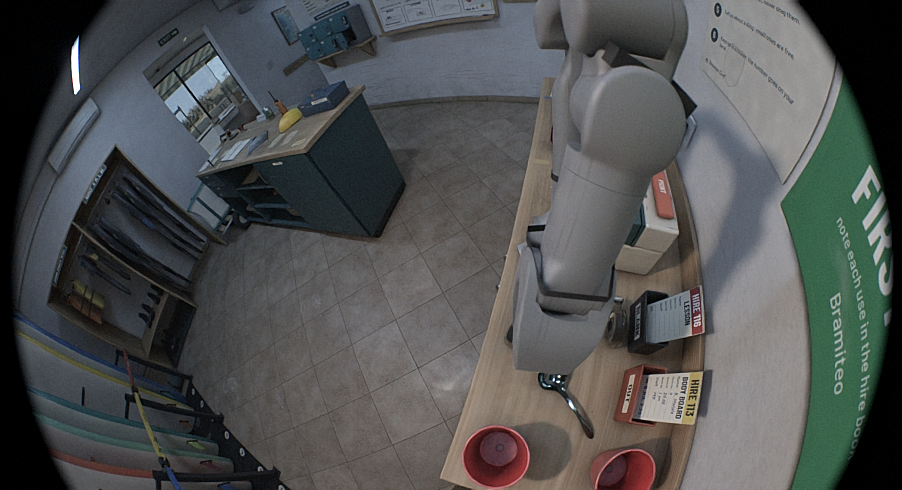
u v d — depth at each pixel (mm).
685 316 340
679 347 421
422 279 1682
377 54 2215
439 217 1879
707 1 156
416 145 2356
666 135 106
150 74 1668
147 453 569
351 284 1789
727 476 155
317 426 1375
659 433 359
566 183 166
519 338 226
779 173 158
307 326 1718
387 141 2512
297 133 1208
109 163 970
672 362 413
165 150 1706
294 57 2946
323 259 1961
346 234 2020
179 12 821
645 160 120
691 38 300
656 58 93
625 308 492
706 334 355
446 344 1462
